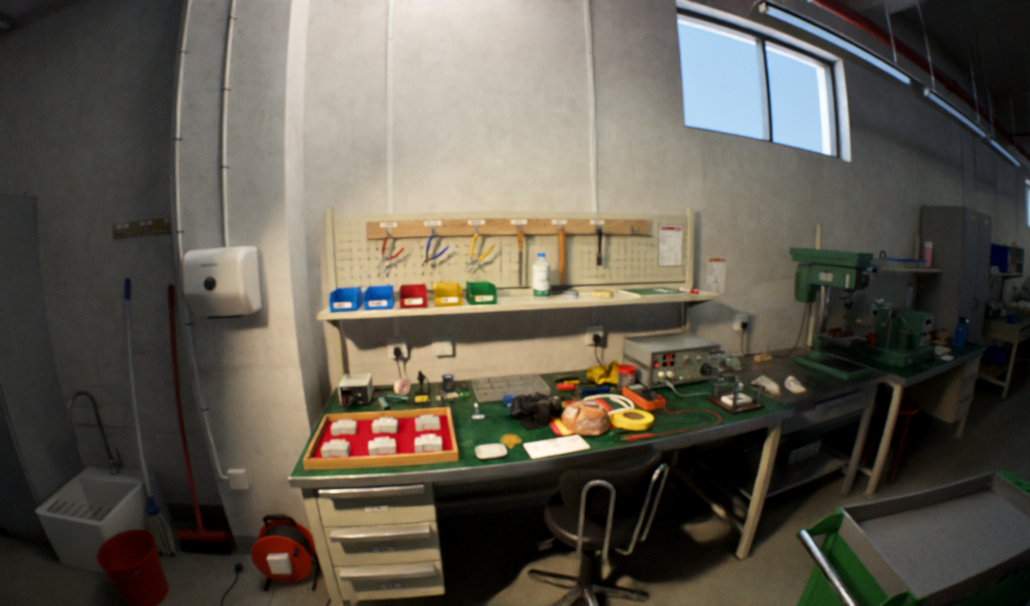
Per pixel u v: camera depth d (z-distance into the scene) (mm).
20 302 1218
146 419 1600
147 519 1426
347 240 1638
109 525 1204
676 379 1669
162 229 1478
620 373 1658
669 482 2126
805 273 1925
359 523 1112
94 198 1387
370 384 1600
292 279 1450
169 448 1645
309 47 1494
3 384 1071
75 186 1350
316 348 1721
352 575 1103
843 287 1674
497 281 1787
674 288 1944
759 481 1438
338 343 1682
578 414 1302
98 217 1407
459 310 1531
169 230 1487
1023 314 2403
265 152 1333
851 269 1619
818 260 1809
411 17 1554
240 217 1354
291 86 1357
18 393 1161
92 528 1151
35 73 1163
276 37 1259
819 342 1862
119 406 1559
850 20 1619
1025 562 370
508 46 1655
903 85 2189
